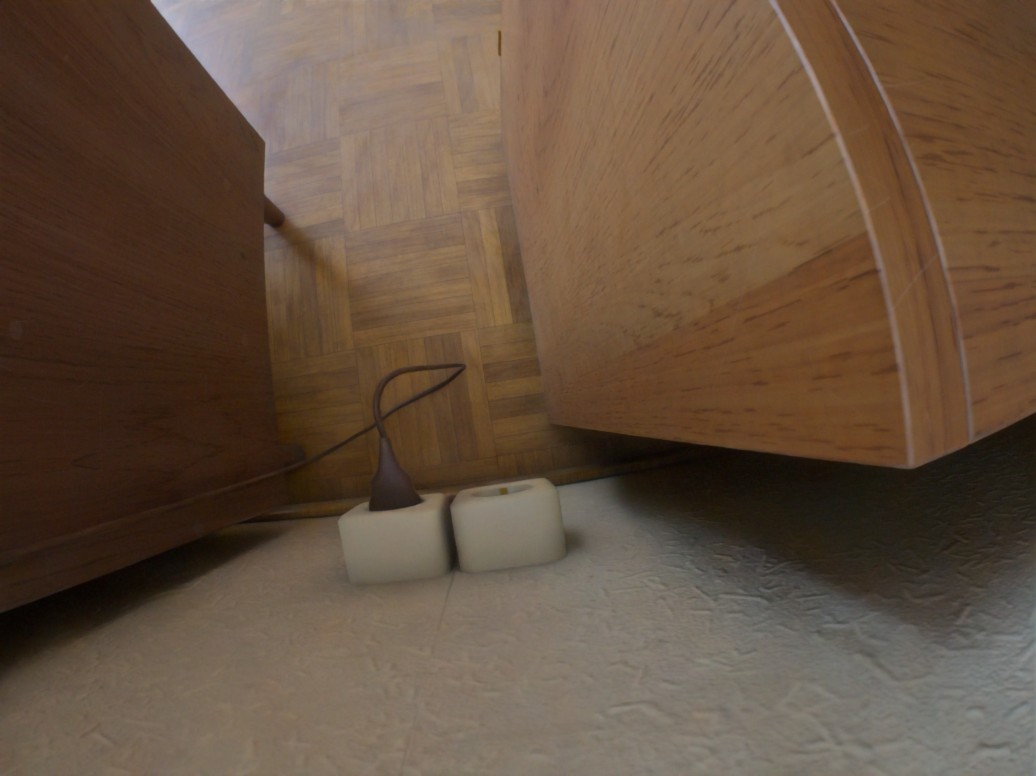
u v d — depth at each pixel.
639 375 0.201
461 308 0.624
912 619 0.108
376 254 0.629
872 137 0.060
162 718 0.114
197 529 0.303
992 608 0.089
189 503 0.272
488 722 0.121
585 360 0.315
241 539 0.443
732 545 0.236
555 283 0.388
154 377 0.283
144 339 0.275
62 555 0.169
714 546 0.242
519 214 0.571
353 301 0.624
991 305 0.058
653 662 0.140
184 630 0.198
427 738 0.115
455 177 0.638
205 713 0.122
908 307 0.058
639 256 0.176
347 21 0.660
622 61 0.144
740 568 0.202
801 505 0.272
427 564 0.277
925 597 0.116
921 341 0.058
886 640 0.105
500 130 0.644
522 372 0.619
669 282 0.151
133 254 0.265
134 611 0.220
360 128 0.643
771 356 0.097
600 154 0.198
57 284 0.191
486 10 0.662
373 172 0.638
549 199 0.347
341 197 0.635
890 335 0.059
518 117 0.427
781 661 0.118
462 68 0.652
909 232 0.059
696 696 0.114
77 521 0.187
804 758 0.074
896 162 0.060
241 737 0.111
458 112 0.646
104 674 0.137
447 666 0.161
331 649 0.182
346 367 0.618
